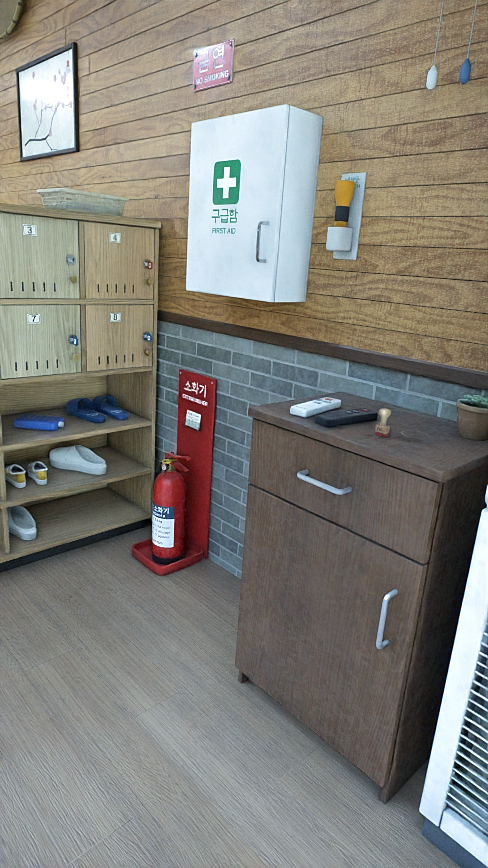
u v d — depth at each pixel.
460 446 1.159
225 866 1.116
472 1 1.213
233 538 2.118
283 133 1.456
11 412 2.260
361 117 1.450
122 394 2.435
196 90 1.876
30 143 2.803
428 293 1.392
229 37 1.741
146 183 2.170
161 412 2.344
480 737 1.042
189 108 1.923
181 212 2.041
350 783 1.314
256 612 1.465
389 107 1.390
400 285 1.445
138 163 2.186
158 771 1.310
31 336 1.866
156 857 1.123
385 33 1.368
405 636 1.128
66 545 2.219
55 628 1.776
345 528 1.207
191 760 1.345
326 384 1.674
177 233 2.079
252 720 1.476
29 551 2.070
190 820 1.202
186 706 1.506
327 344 1.638
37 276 1.828
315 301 1.655
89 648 1.698
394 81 1.370
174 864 1.113
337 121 1.504
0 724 1.408
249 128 1.538
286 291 1.613
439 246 1.352
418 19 1.304
